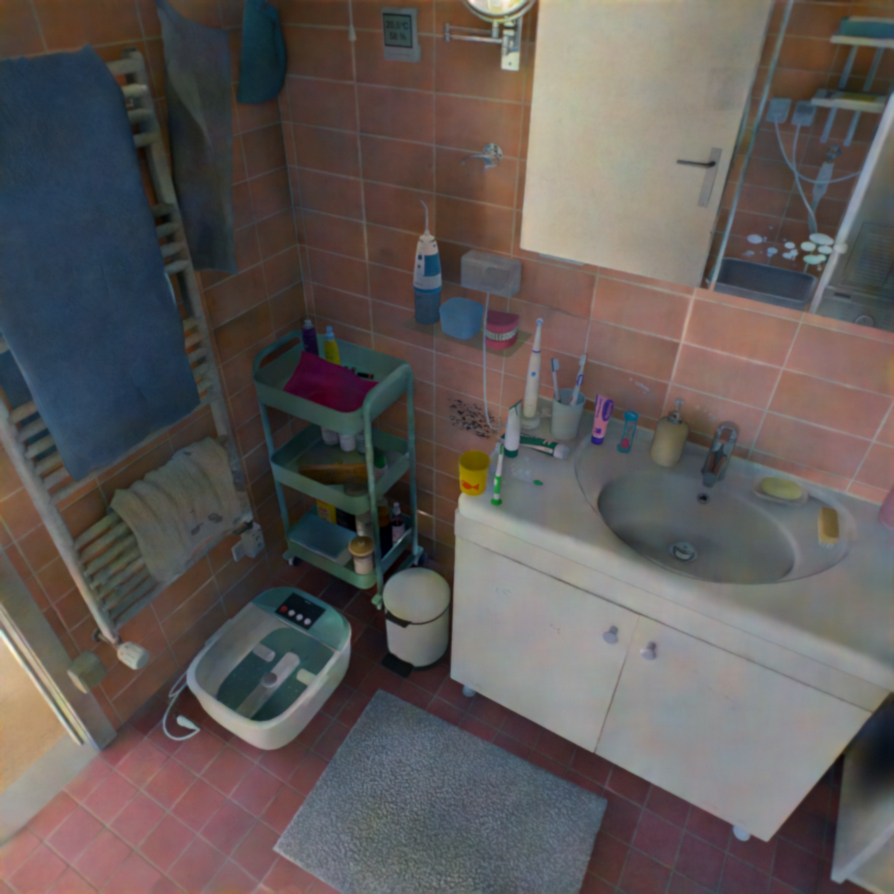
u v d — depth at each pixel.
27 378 1.112
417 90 1.361
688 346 1.364
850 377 1.231
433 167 1.439
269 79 1.411
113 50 1.172
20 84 0.966
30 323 1.071
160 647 1.816
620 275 1.355
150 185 1.328
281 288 1.772
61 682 1.531
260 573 2.126
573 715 1.578
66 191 1.056
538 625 1.452
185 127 1.332
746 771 1.362
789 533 1.288
